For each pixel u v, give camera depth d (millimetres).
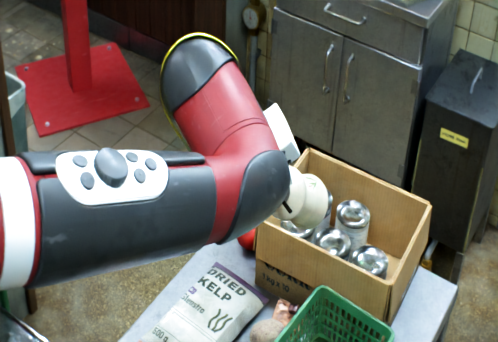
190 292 1538
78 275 633
